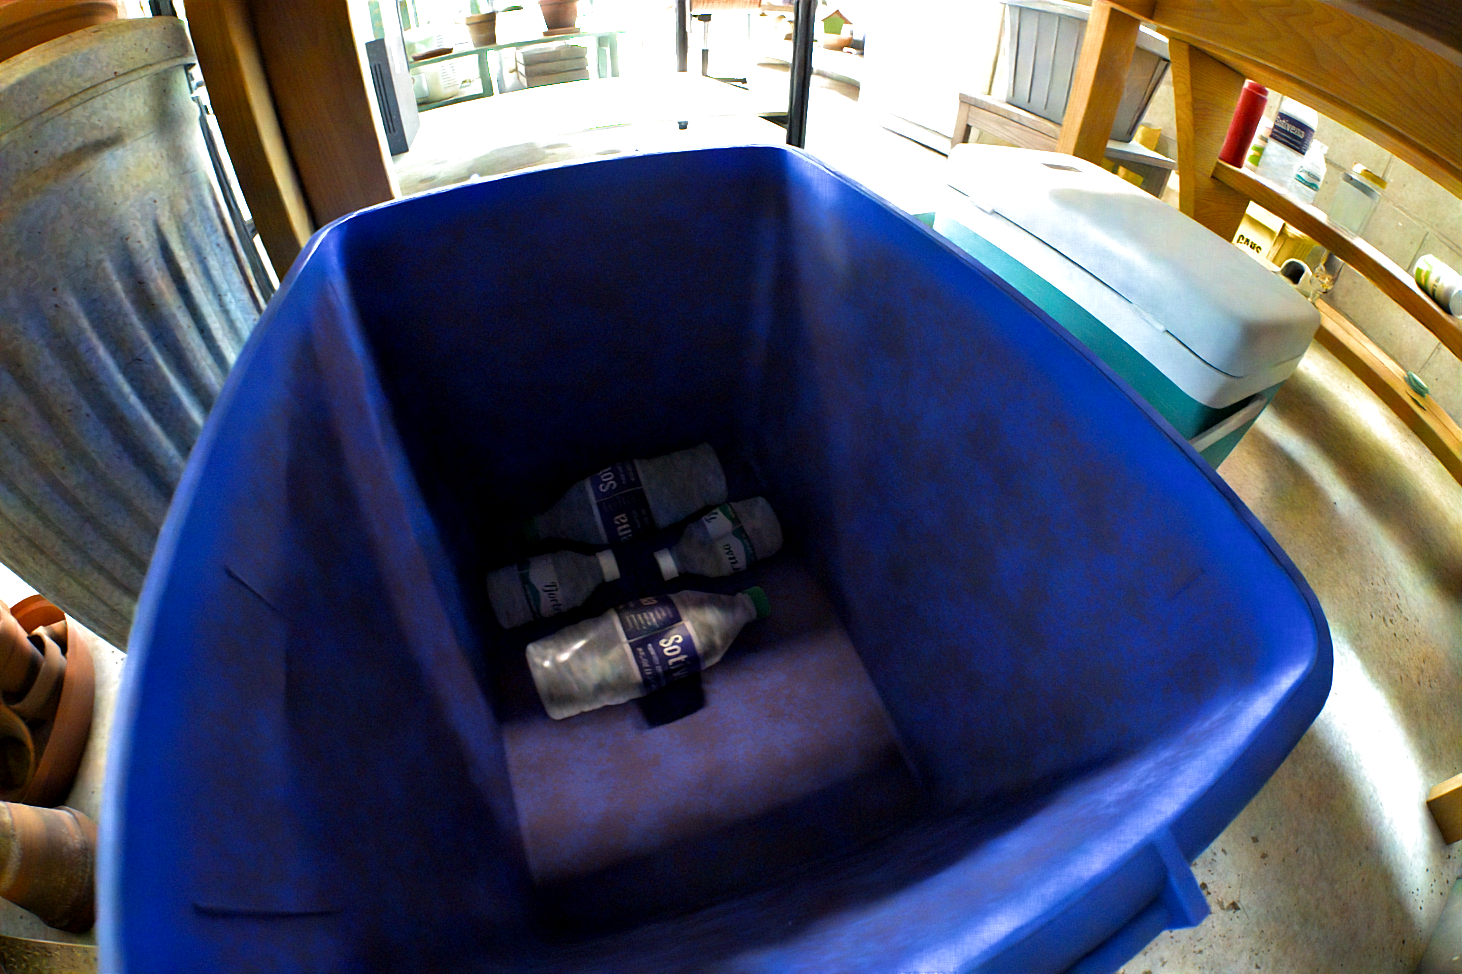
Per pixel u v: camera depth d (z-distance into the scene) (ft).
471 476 1.903
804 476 1.826
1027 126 2.699
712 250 1.641
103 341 0.774
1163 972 0.946
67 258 0.610
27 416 0.633
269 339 0.814
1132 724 0.722
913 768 1.445
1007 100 2.916
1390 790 1.092
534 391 1.771
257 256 2.964
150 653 0.400
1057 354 0.794
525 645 1.697
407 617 1.152
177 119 0.801
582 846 1.300
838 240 1.324
